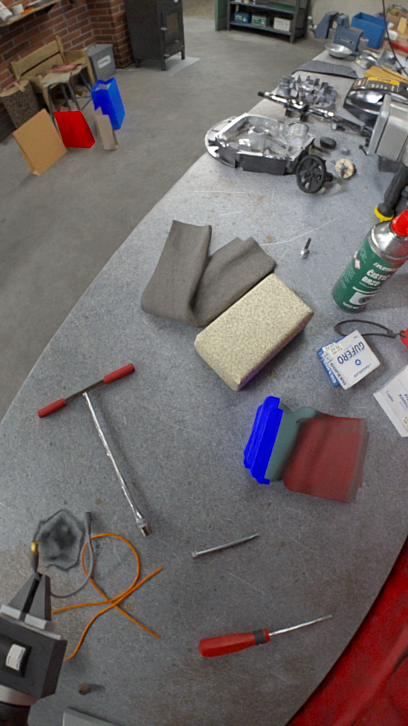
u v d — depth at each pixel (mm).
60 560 367
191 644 333
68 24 1676
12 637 201
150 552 377
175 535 386
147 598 355
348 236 541
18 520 381
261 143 578
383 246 336
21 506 388
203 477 411
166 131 1924
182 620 346
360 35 780
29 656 191
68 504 394
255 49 2518
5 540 369
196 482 409
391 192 487
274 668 320
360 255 379
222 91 2134
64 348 465
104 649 324
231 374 396
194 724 280
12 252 1589
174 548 380
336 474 400
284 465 383
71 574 361
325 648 329
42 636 213
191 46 2535
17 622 224
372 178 600
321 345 473
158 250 523
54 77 1476
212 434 430
